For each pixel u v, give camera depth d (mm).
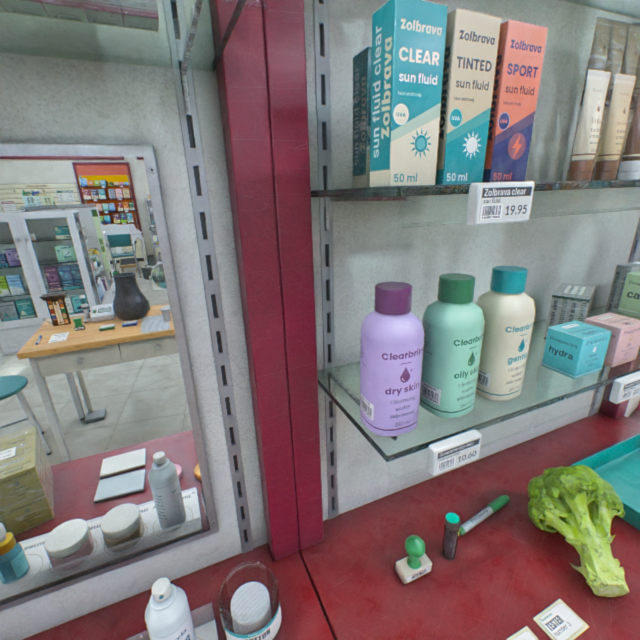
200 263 441
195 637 444
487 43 297
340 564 584
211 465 533
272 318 460
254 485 575
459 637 484
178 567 565
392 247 544
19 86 332
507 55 309
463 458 398
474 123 315
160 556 545
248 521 591
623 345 529
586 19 560
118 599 539
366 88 361
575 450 818
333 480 644
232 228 444
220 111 401
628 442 790
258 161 397
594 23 568
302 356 495
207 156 410
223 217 436
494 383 449
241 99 373
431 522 653
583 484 552
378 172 310
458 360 398
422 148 301
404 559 566
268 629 463
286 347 481
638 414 1145
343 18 423
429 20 271
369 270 540
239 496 572
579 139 385
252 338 458
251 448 552
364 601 530
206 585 559
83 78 348
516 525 642
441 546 608
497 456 808
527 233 648
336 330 549
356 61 369
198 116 394
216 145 410
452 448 385
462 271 614
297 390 508
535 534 624
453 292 388
